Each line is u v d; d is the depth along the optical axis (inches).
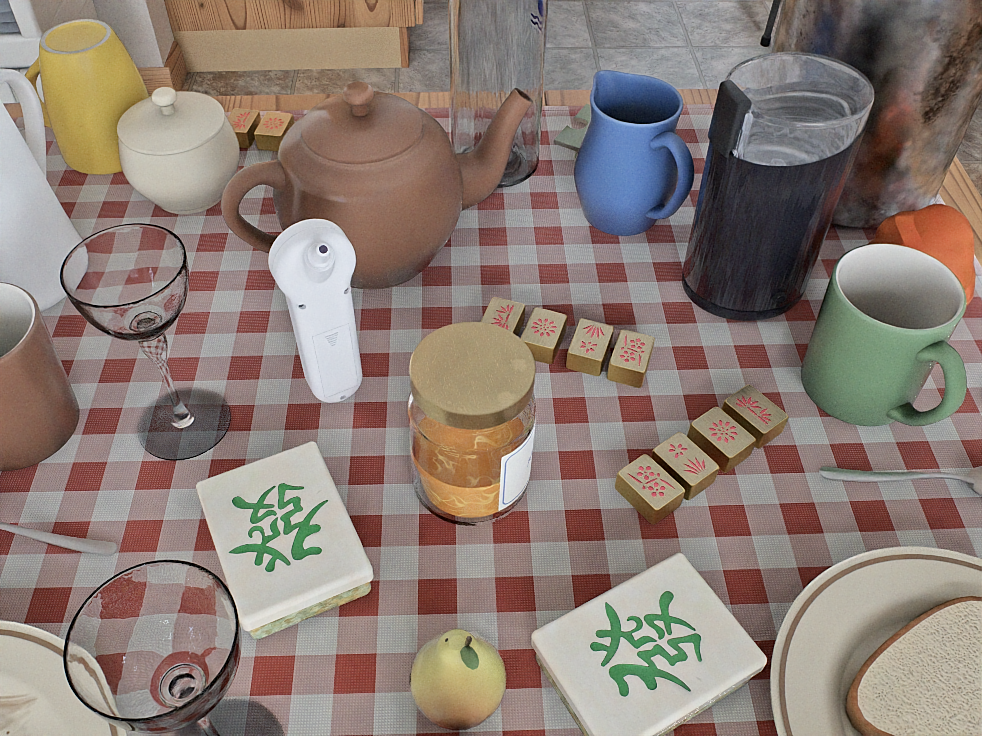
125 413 24.34
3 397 21.17
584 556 21.58
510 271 28.06
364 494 22.70
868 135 26.68
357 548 20.25
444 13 98.71
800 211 23.41
